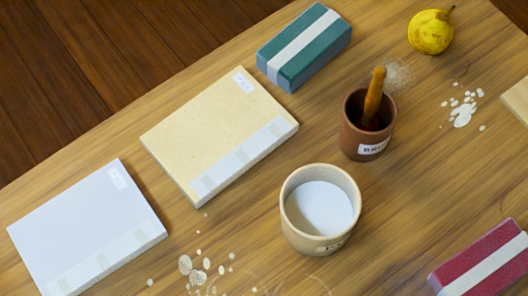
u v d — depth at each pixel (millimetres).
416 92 1052
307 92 1052
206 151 981
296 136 1018
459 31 1106
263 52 1033
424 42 1036
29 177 990
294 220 913
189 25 2169
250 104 1016
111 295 909
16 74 2094
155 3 2213
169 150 982
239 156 976
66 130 1999
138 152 1008
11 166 1946
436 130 1021
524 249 886
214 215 962
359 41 1096
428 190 976
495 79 1062
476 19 1117
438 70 1070
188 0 2216
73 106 2037
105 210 940
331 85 1058
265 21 1115
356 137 926
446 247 936
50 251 912
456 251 933
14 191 980
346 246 939
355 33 1103
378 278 918
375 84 850
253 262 930
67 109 2032
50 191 980
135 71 2091
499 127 1022
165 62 2105
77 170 995
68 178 989
